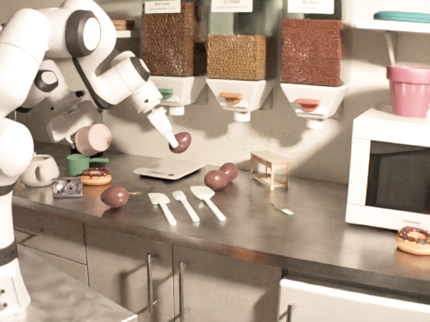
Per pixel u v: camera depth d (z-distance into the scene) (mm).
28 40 936
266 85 1564
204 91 1769
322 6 1348
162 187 1570
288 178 1688
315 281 1112
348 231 1231
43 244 1493
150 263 1265
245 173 1741
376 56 1509
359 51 1530
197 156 1865
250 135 1755
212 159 1840
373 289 1086
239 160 1794
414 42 1447
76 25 1013
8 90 908
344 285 1091
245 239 1182
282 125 1696
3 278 913
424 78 1196
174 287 1299
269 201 1454
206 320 1277
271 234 1213
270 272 1165
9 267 932
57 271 1142
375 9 1477
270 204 1428
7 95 914
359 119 1204
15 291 934
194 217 1298
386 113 1305
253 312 1209
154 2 1575
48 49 1049
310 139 1663
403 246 1094
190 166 1749
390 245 1141
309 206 1414
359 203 1228
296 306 1102
